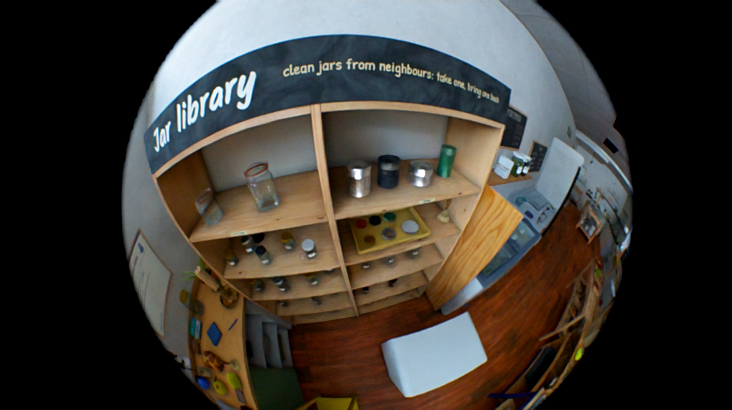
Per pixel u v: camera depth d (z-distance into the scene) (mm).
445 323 680
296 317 1223
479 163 655
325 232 828
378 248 735
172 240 404
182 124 141
